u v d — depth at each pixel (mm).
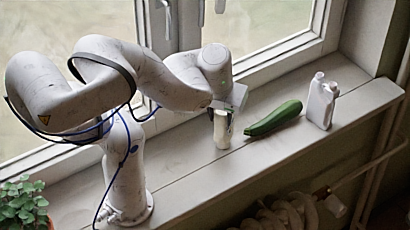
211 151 1699
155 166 1660
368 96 1860
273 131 1756
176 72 1328
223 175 1641
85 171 1645
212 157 1684
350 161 2196
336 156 2103
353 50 1947
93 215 1547
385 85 1895
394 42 1849
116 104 1115
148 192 1585
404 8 1760
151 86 1236
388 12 1751
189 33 1523
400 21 1792
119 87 1090
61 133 1192
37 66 1086
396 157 2429
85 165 1641
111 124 1285
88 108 1076
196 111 1329
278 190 2007
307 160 1995
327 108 1701
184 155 1688
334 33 1896
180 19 1488
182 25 1494
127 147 1330
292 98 1850
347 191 2351
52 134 1166
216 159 1680
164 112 1656
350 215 2528
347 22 1918
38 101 1049
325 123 1748
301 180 2060
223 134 1641
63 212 1552
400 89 1883
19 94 1094
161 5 1408
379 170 2281
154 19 1427
